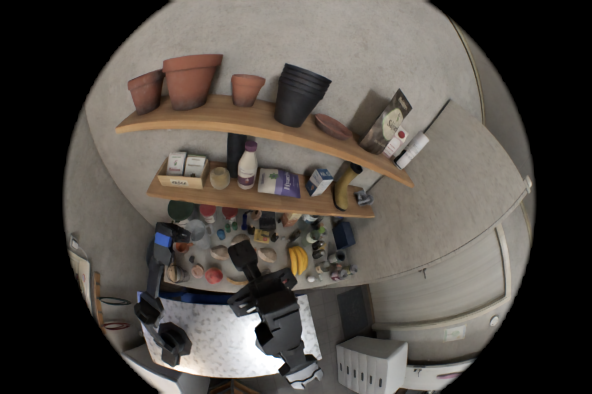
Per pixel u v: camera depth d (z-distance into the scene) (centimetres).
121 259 35.6
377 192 77.7
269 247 77.4
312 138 29.5
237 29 13.3
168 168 36.0
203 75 15.7
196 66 12.2
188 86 15.3
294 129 29.0
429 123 41.4
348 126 47.1
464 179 27.6
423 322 71.8
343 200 61.0
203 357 23.5
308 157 59.1
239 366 28.1
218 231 63.5
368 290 173.5
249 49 20.2
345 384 53.2
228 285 56.1
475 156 20.7
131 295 32.4
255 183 53.8
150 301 15.8
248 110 27.7
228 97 29.8
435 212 41.7
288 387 52.5
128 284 34.5
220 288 53.4
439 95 26.7
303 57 24.8
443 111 31.4
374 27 12.5
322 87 20.9
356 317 140.6
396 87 30.7
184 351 20.0
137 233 65.4
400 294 123.1
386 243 66.4
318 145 29.7
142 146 31.4
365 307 154.3
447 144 34.2
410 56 17.6
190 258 52.8
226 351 32.0
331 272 81.9
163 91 19.8
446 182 36.8
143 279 59.3
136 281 47.3
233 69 24.4
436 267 90.0
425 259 42.2
